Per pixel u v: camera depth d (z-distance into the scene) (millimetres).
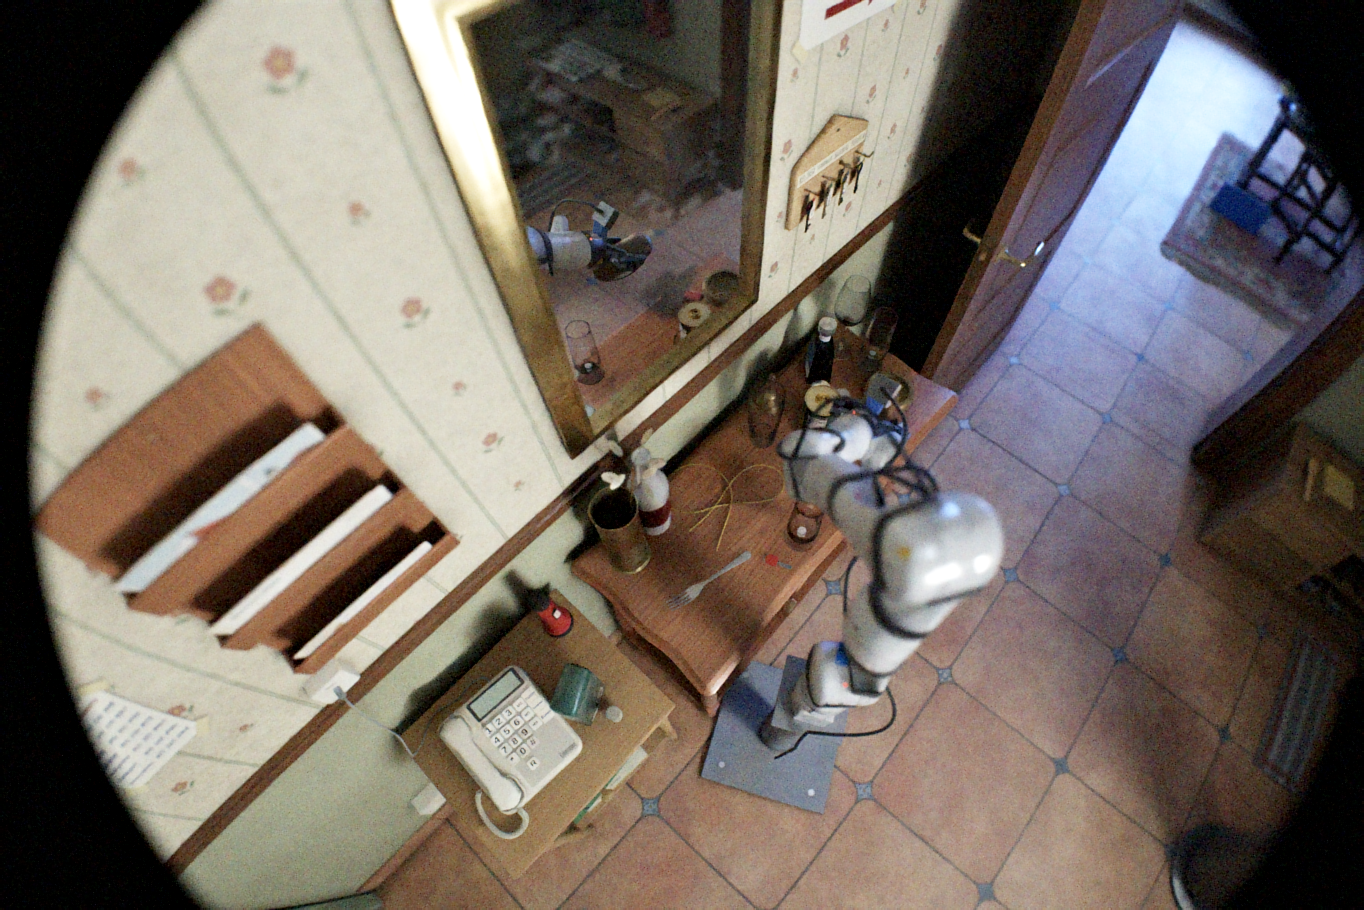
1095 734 1771
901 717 1814
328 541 633
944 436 2333
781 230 1129
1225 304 2741
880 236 1571
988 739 1775
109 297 371
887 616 648
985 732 1786
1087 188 1801
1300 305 2745
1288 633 1907
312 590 671
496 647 1183
